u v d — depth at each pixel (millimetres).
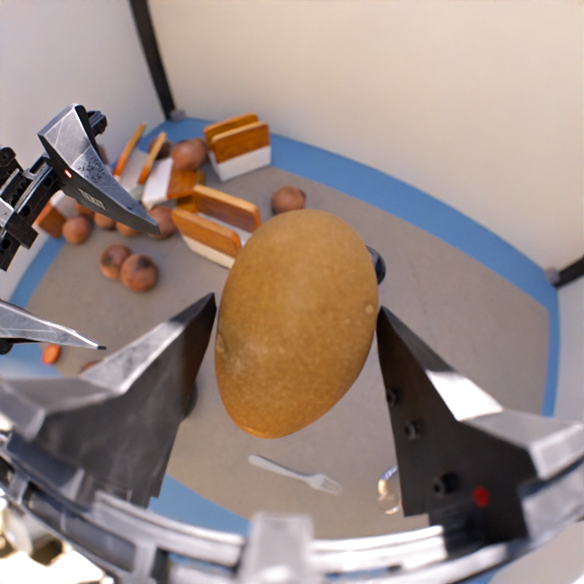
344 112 490
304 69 423
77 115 69
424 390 59
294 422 86
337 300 76
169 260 460
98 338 386
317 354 75
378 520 286
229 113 623
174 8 314
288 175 567
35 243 438
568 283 444
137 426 50
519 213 447
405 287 462
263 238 83
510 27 148
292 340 74
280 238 79
